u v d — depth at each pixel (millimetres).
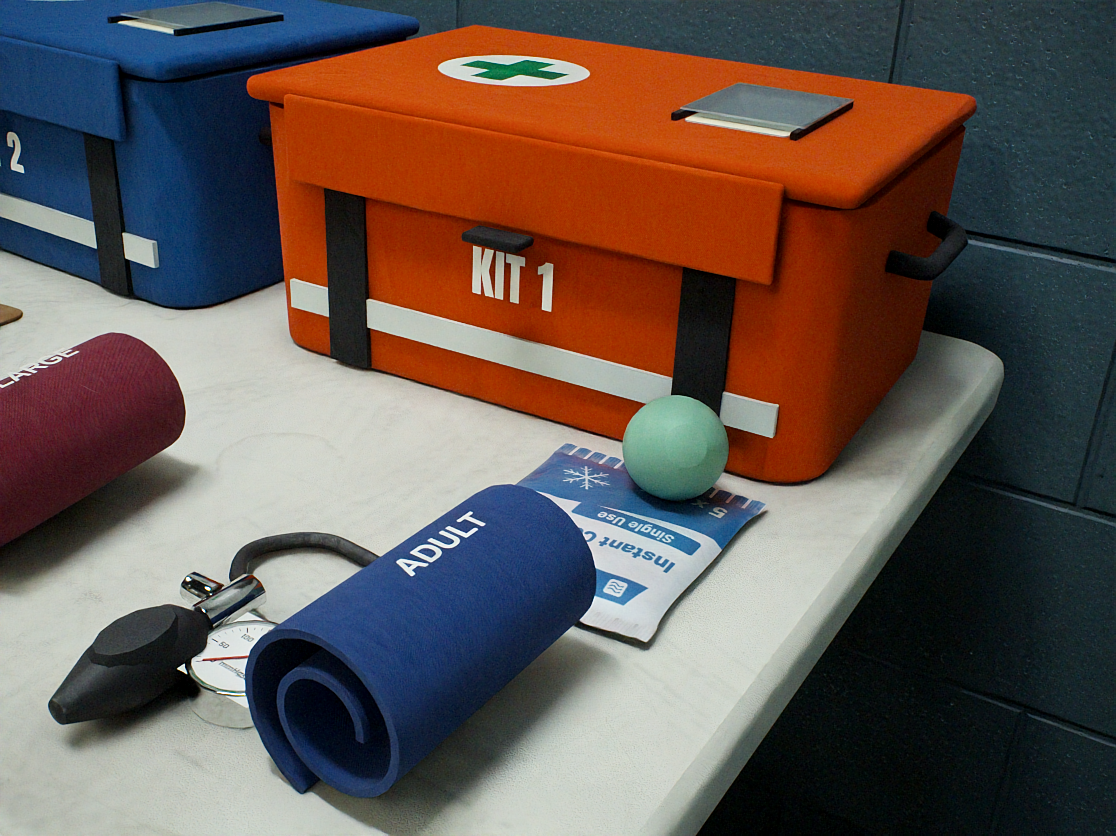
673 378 756
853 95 856
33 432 626
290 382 860
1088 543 1020
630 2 1058
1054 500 1021
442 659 486
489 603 512
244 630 578
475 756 536
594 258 755
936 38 940
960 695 1133
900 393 887
